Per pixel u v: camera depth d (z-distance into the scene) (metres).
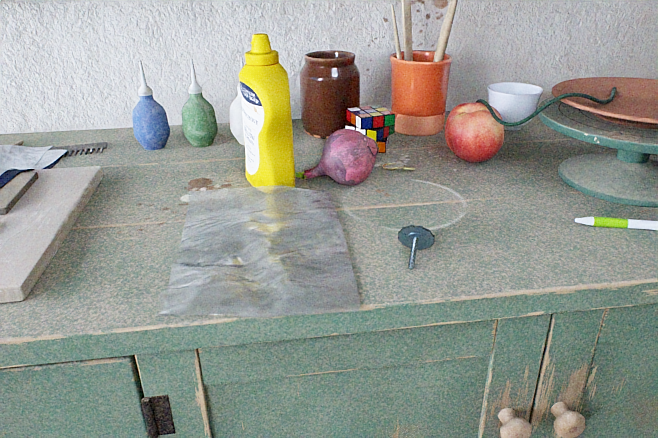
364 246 0.566
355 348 0.509
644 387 0.598
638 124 0.622
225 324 0.459
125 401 0.499
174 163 0.793
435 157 0.802
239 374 0.504
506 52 0.998
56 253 0.561
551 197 0.670
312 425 0.554
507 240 0.574
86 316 0.464
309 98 0.859
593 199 0.663
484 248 0.559
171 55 0.920
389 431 0.574
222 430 0.540
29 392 0.479
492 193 0.683
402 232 0.543
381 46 0.962
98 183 0.719
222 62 0.937
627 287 0.502
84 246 0.574
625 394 0.599
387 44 0.962
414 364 0.536
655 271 0.516
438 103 0.870
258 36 0.628
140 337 0.453
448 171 0.751
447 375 0.549
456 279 0.508
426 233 0.535
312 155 0.816
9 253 0.527
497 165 0.769
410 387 0.549
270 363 0.503
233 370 0.500
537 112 0.665
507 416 0.567
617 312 0.534
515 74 1.020
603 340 0.549
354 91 0.859
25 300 0.486
